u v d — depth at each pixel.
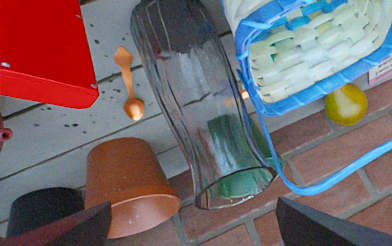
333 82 0.384
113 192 0.394
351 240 0.101
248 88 0.295
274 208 0.583
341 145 0.633
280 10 0.239
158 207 0.489
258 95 0.330
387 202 0.577
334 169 0.611
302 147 0.635
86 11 0.294
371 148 0.627
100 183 0.404
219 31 0.379
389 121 0.652
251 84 0.292
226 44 0.400
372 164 0.610
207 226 0.571
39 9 0.232
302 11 0.397
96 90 0.226
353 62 0.392
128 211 0.480
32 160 0.410
